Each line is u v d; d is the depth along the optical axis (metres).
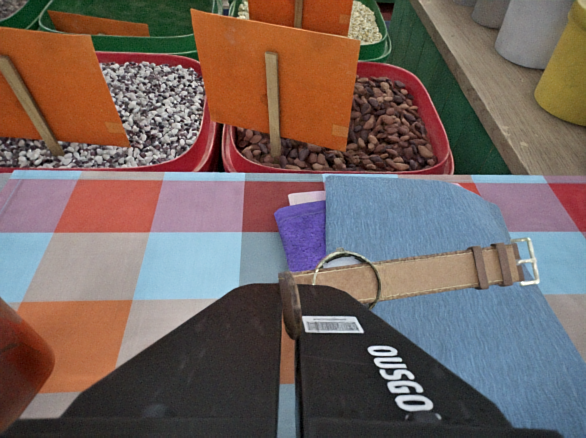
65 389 0.200
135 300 0.234
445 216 0.262
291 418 0.197
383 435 0.051
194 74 0.709
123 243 0.261
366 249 0.240
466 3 1.023
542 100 0.718
